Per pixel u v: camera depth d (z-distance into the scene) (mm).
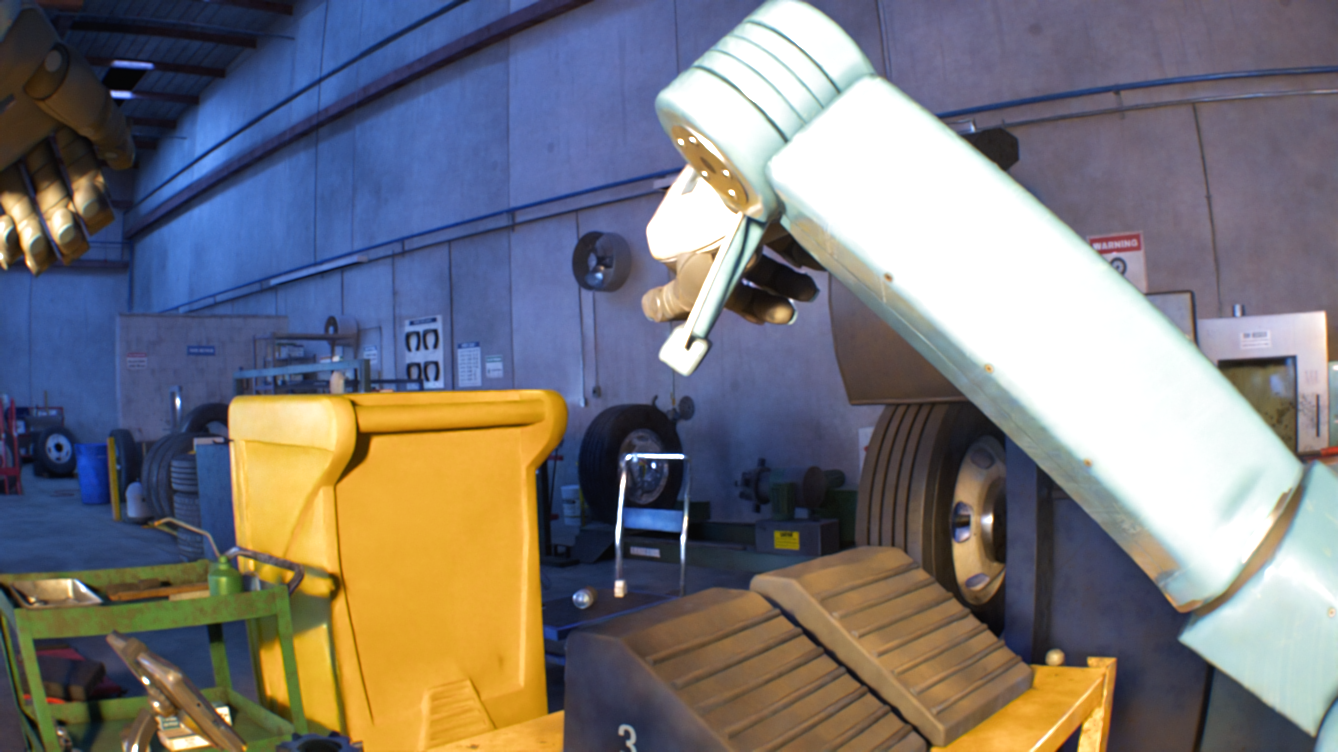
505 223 10698
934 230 369
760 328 8450
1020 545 2679
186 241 17574
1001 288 357
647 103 9311
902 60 7492
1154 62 6062
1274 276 5515
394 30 12390
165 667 533
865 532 2989
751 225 491
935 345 388
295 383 8029
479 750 860
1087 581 2701
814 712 752
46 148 469
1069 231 361
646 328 9316
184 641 4509
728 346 8677
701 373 8878
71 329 19403
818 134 393
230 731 554
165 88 16774
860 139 387
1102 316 346
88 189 452
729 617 827
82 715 1828
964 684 879
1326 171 5142
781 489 6598
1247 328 4676
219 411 10484
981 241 364
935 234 369
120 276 20563
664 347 450
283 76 14711
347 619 2431
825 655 839
